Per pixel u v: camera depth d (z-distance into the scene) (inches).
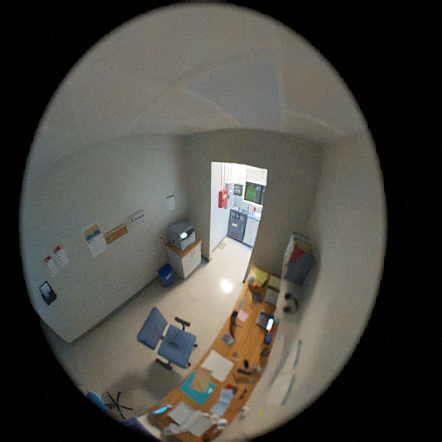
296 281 31.98
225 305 76.09
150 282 87.93
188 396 15.84
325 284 15.59
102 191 42.88
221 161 68.19
